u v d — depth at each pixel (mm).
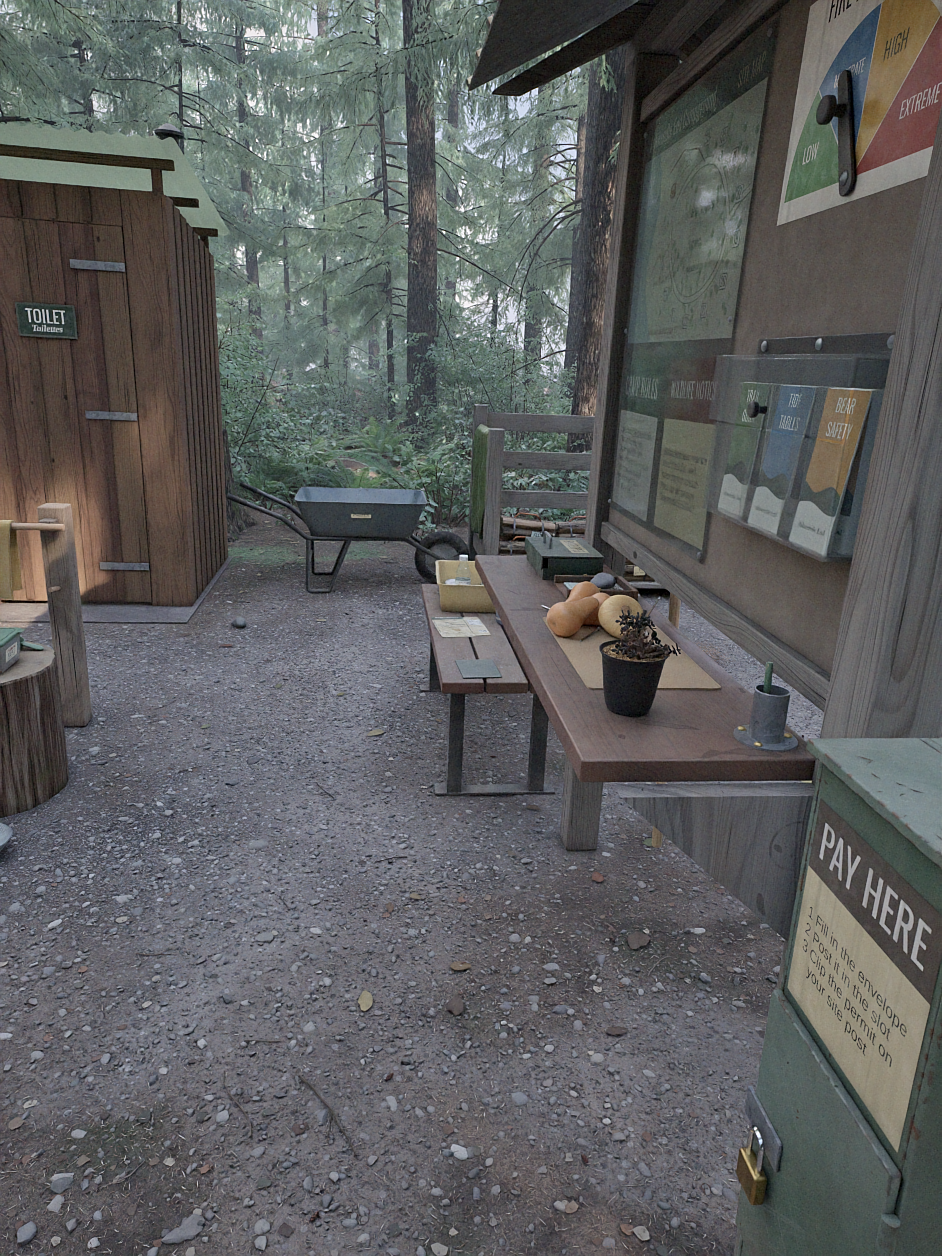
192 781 2960
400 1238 1476
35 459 4594
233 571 5799
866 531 1056
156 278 4395
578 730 1227
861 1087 766
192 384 4870
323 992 2017
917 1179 707
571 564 2076
